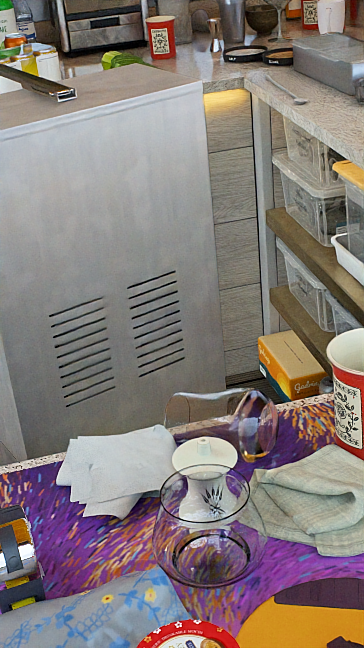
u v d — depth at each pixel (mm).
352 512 788
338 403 866
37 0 2952
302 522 792
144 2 2732
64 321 1516
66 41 2726
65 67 2646
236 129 2440
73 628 685
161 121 1349
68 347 1402
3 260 1286
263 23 2761
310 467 846
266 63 2439
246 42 2728
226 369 2783
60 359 1402
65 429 1457
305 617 688
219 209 2534
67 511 854
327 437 920
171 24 2581
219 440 824
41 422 1426
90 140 1294
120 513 822
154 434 904
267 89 2205
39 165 1264
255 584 749
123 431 1528
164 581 708
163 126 1354
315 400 984
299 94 2135
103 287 1398
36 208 1285
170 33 2588
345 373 833
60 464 920
